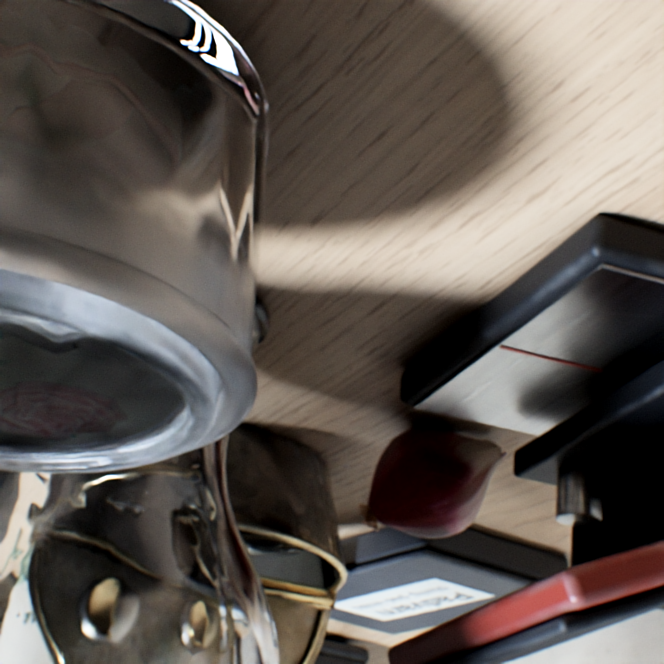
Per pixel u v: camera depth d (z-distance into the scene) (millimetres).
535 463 459
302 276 420
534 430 473
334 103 340
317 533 526
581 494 452
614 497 465
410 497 494
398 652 425
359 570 620
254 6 310
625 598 354
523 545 621
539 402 452
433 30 312
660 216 373
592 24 306
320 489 540
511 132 344
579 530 469
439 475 492
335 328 449
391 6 306
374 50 320
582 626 348
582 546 468
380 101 338
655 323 397
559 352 419
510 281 411
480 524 605
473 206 376
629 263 372
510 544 617
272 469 523
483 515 595
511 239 390
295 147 359
